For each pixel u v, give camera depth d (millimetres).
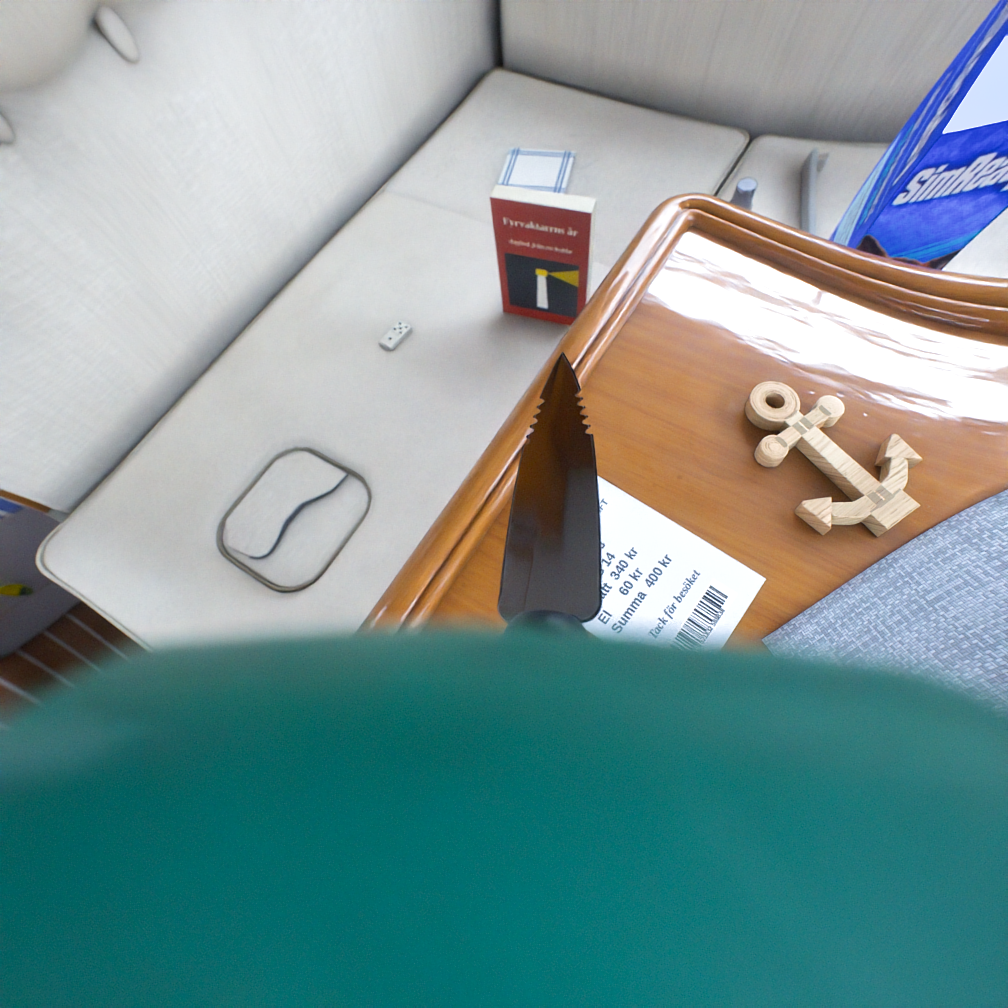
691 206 514
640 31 952
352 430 769
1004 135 442
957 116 447
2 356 657
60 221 655
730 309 475
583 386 458
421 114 1016
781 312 469
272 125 785
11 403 679
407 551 689
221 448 780
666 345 466
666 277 496
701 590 380
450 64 1028
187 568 713
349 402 786
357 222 947
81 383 719
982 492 390
